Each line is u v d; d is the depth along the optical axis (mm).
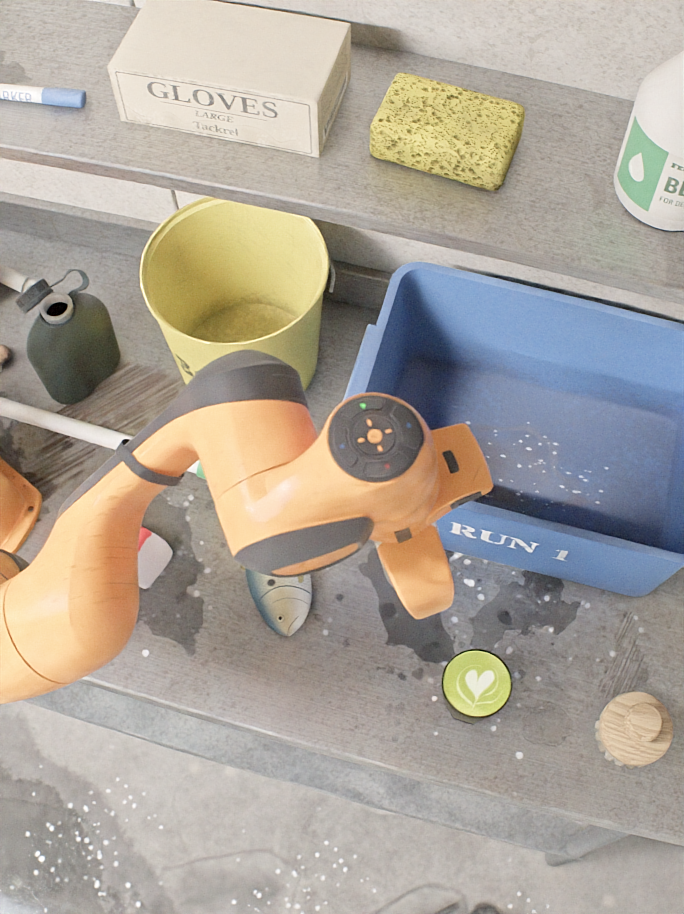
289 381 849
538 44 1073
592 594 1391
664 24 999
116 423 1510
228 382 830
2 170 1549
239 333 1566
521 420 1496
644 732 1236
